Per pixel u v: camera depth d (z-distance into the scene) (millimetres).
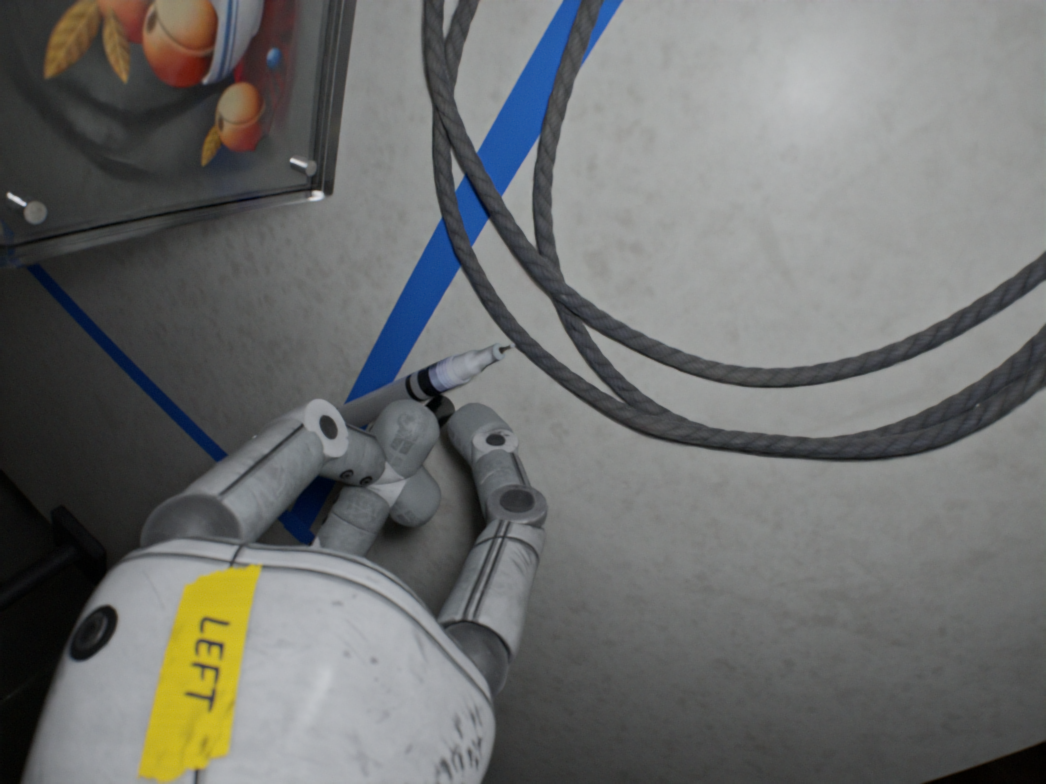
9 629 1172
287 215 199
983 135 111
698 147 137
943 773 189
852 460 155
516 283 174
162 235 232
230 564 76
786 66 121
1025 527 141
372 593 77
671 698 228
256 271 217
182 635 66
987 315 121
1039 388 122
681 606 203
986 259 121
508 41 143
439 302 188
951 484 146
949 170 117
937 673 172
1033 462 134
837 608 177
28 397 370
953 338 131
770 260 141
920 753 189
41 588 1190
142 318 264
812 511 166
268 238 207
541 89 145
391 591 80
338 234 193
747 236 141
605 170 148
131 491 355
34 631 1292
